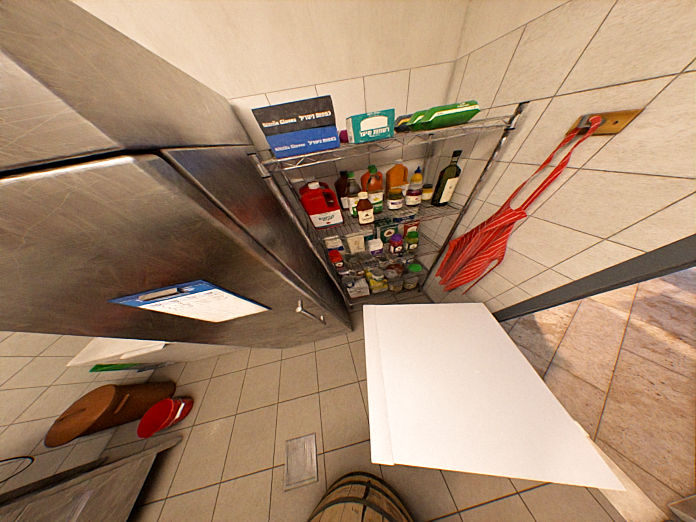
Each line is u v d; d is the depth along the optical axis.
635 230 0.382
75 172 0.173
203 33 0.454
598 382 1.000
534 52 0.423
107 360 0.944
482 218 0.749
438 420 0.501
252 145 0.635
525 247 0.622
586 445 0.427
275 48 0.500
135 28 0.428
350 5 0.467
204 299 0.431
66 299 0.327
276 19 0.461
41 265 0.253
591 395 0.962
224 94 0.554
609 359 1.077
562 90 0.405
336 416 1.054
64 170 0.170
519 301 0.731
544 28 0.395
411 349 0.669
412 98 0.671
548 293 0.605
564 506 0.715
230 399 1.213
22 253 0.231
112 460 1.046
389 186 0.871
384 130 0.465
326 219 0.737
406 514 0.710
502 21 0.457
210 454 1.002
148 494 0.914
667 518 0.664
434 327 0.726
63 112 0.141
